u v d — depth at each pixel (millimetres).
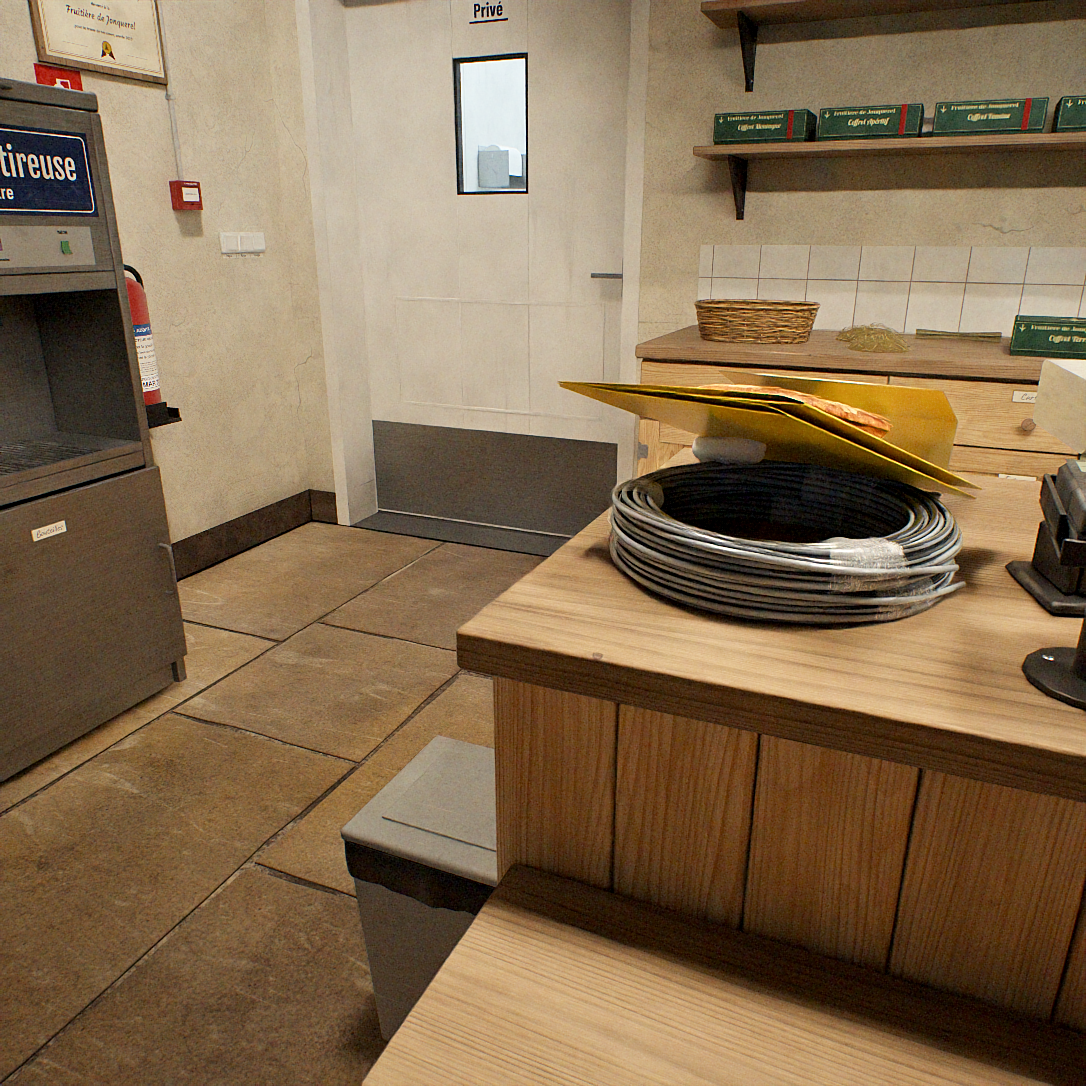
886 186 2548
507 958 641
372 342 3664
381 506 3909
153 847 1780
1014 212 2442
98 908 1618
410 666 2526
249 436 3387
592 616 682
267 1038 1358
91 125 1904
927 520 729
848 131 2364
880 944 630
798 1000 606
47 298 2117
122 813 1883
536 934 663
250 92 3152
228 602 2960
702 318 2429
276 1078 1294
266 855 1758
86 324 2092
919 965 623
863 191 2575
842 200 2605
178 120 2881
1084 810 543
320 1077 1295
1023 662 599
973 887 588
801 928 653
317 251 3379
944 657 617
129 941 1543
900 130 2315
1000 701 559
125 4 2626
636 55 2704
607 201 3094
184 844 1789
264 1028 1375
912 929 616
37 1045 1347
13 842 1793
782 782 621
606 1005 602
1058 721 536
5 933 1560
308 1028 1375
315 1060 1322
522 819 730
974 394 2085
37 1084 1284
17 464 1924
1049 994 590
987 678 588
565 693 673
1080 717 541
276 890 1663
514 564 3305
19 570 1866
